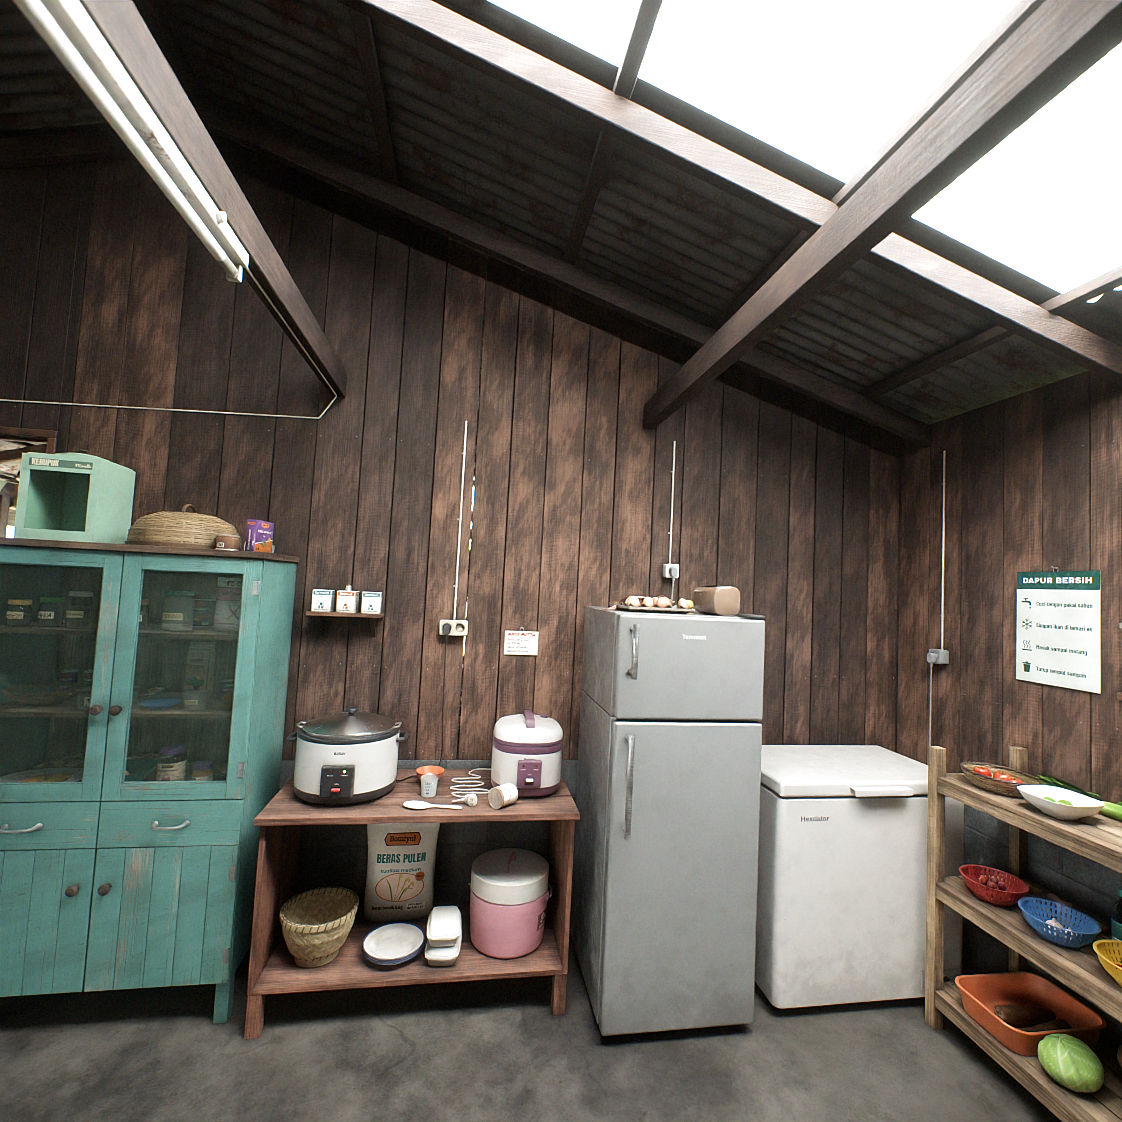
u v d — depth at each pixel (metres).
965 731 2.438
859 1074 1.833
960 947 2.185
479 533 2.522
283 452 2.397
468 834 2.451
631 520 2.645
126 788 1.876
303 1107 1.624
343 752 1.977
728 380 2.763
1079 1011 1.889
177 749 1.918
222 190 1.215
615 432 2.653
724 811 1.989
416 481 2.485
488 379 2.562
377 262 2.502
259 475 2.378
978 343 2.066
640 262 2.379
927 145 1.021
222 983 1.917
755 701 2.029
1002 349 2.146
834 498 2.831
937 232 1.756
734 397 2.764
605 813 1.993
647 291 2.555
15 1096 1.613
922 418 2.781
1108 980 1.562
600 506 2.624
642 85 1.617
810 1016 2.078
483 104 1.859
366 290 2.488
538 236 2.422
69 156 2.270
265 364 2.403
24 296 2.259
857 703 2.799
